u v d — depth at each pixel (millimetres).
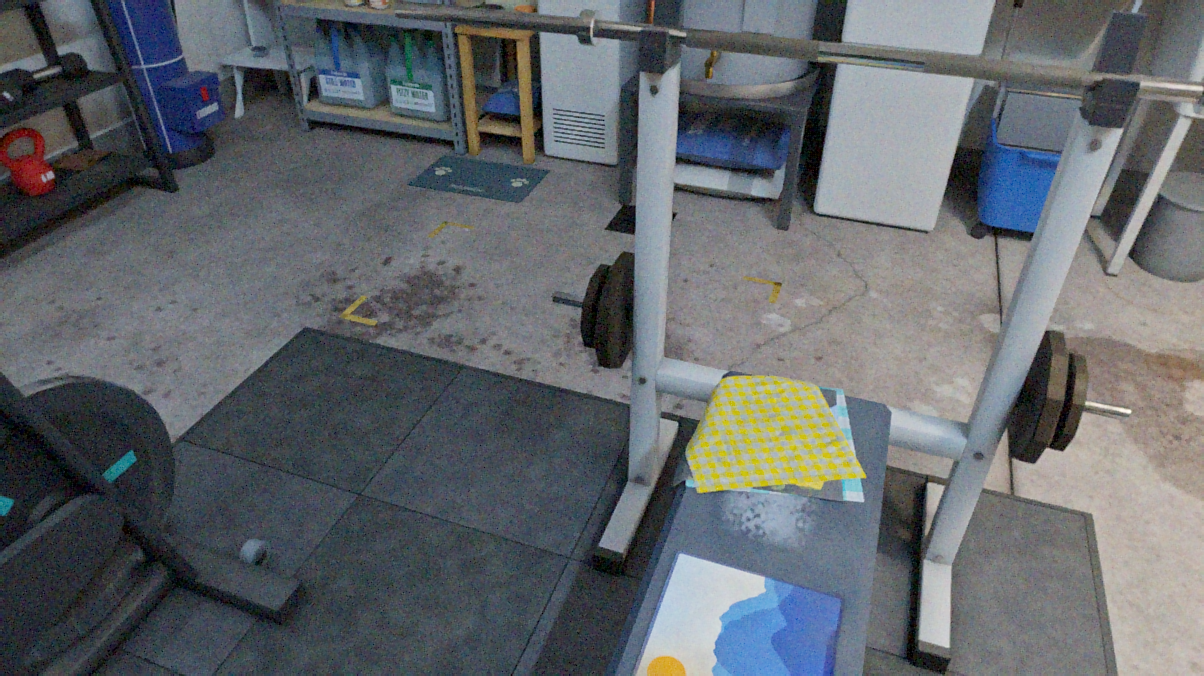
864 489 1145
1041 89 2666
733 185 2827
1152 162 2767
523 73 2943
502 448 1857
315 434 1895
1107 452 1848
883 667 1408
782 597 995
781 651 935
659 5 1187
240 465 1812
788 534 1078
